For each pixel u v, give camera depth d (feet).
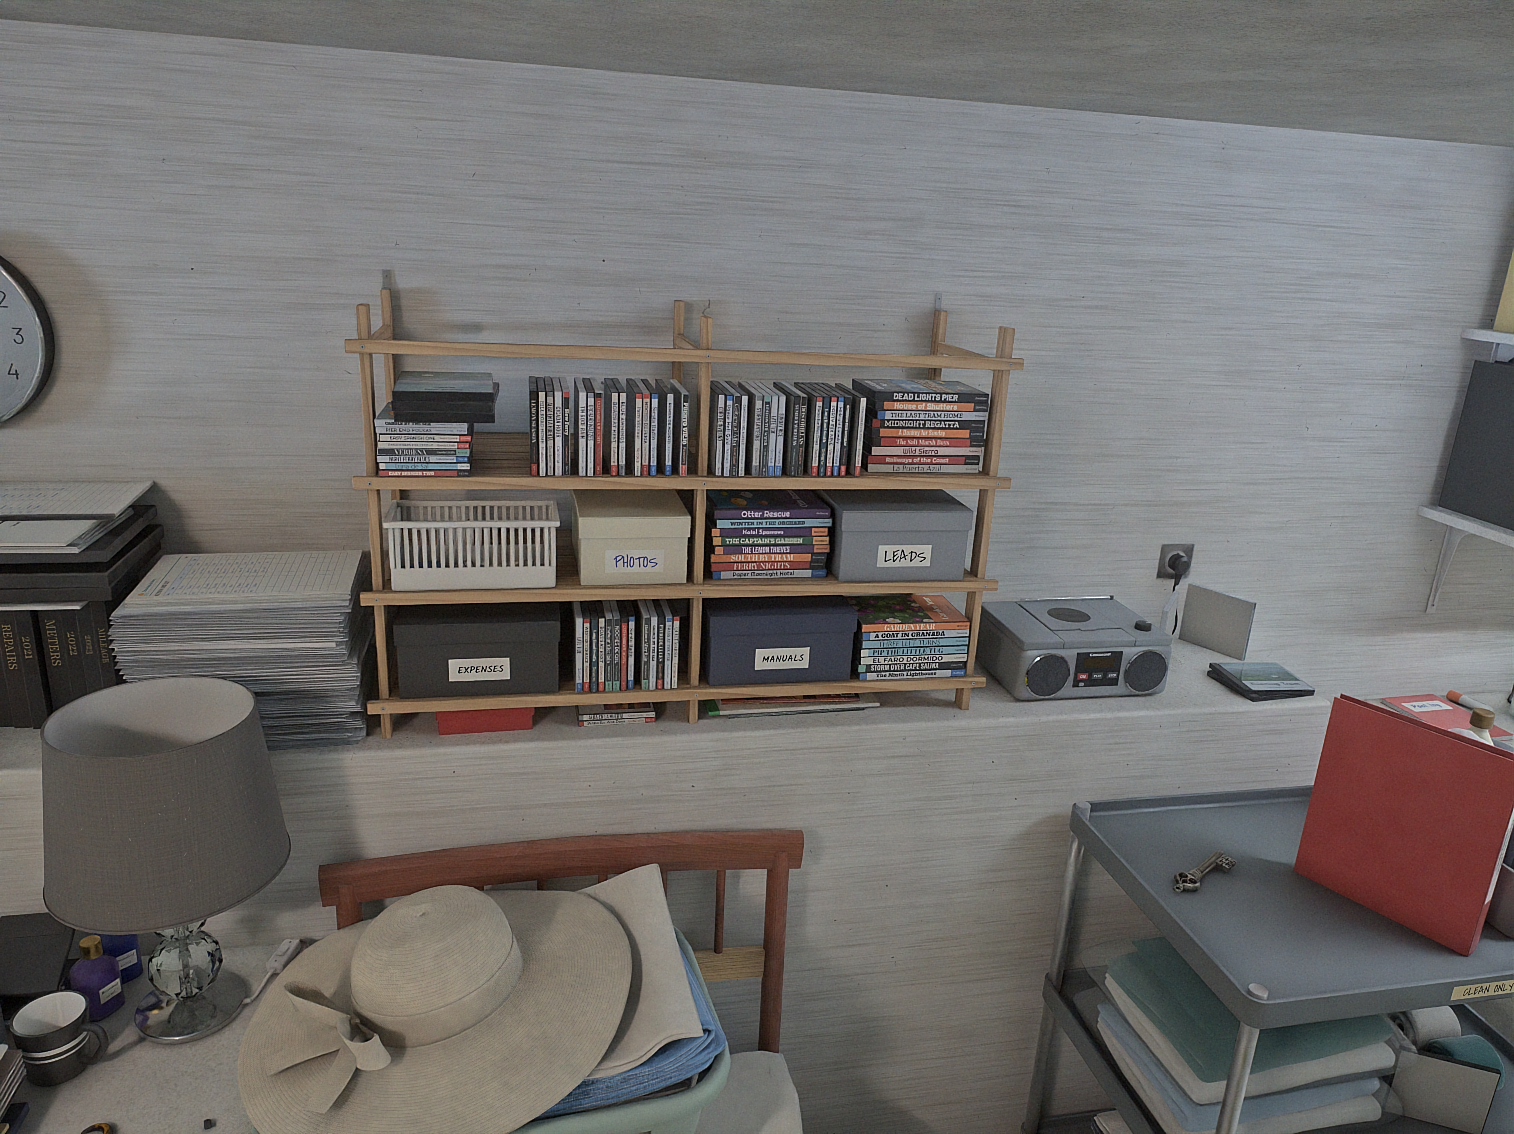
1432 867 5.255
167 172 5.393
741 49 4.705
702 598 5.859
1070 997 6.514
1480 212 7.061
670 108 5.804
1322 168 6.725
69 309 5.487
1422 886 5.305
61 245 5.392
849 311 6.360
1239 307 6.899
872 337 6.439
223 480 5.901
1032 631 6.334
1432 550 7.836
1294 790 6.562
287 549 6.088
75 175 5.313
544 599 5.342
